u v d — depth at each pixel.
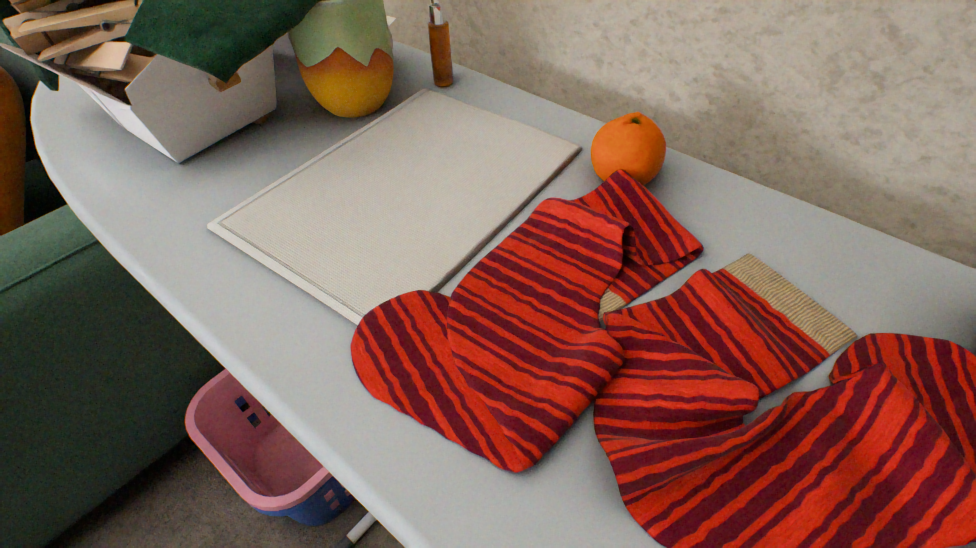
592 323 0.329
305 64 0.454
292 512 0.917
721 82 0.467
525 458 0.264
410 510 0.258
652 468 0.247
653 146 0.393
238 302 0.349
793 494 0.258
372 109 0.496
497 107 0.511
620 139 0.394
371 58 0.455
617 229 0.344
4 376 0.791
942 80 0.368
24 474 0.884
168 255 0.379
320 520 1.069
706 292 0.330
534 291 0.348
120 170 0.449
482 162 0.443
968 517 0.239
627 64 0.516
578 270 0.358
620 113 0.553
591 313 0.334
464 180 0.427
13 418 0.829
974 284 0.352
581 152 0.459
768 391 0.296
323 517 1.064
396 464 0.274
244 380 0.315
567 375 0.293
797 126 0.447
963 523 0.239
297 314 0.341
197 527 1.101
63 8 0.386
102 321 0.863
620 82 0.532
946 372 0.303
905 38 0.368
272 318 0.339
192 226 0.400
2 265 0.763
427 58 0.582
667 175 0.435
